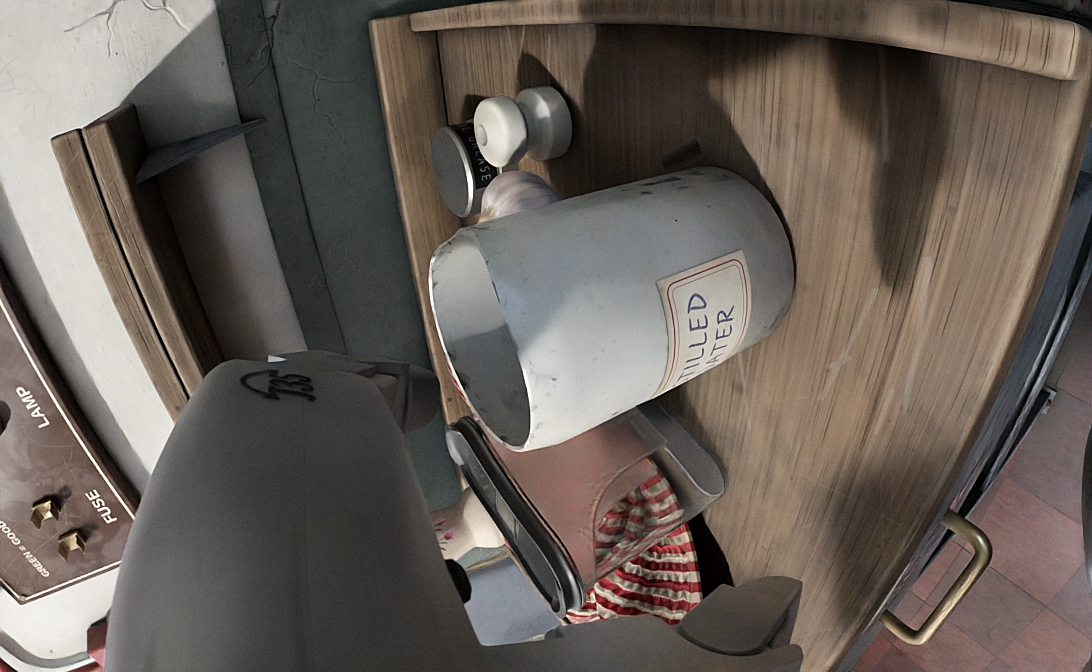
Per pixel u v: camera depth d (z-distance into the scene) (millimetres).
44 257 314
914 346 170
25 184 288
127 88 303
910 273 163
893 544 202
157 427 416
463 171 349
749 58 185
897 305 171
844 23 130
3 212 285
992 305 141
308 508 54
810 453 230
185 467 52
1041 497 830
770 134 192
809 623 263
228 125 354
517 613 1701
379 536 55
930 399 170
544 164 334
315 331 461
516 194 251
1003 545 924
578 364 160
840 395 206
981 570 249
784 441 242
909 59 136
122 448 404
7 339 302
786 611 96
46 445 345
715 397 275
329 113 391
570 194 322
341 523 54
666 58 219
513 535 280
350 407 78
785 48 171
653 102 237
